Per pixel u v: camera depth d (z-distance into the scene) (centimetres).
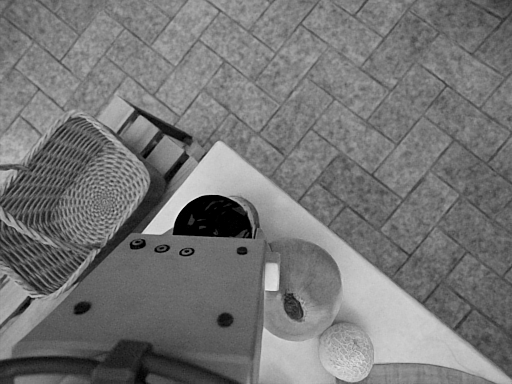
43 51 131.1
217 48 122.8
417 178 113.2
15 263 61.3
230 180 30.0
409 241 112.8
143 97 125.5
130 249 16.2
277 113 119.5
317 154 117.3
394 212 113.8
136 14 127.1
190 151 113.5
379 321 28.1
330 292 22.3
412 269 112.4
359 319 28.3
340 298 23.4
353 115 116.4
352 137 116.1
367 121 115.9
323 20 118.8
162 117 124.3
